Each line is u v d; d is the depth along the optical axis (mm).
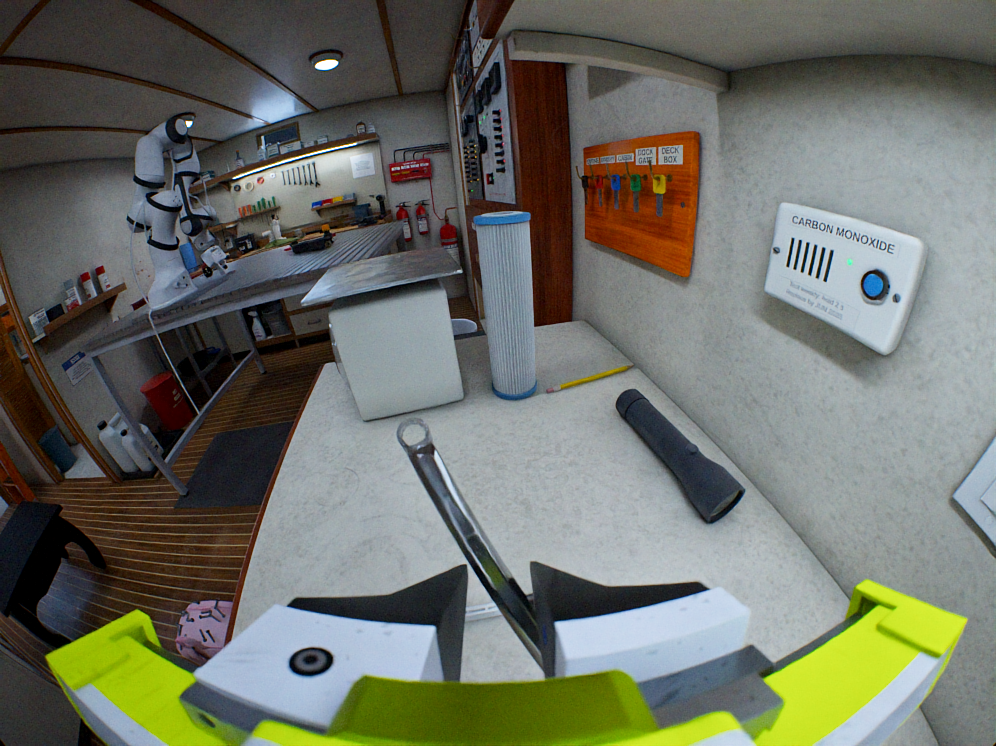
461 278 3166
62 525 522
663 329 419
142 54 448
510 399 453
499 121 589
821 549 187
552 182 578
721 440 332
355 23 943
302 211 2468
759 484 274
